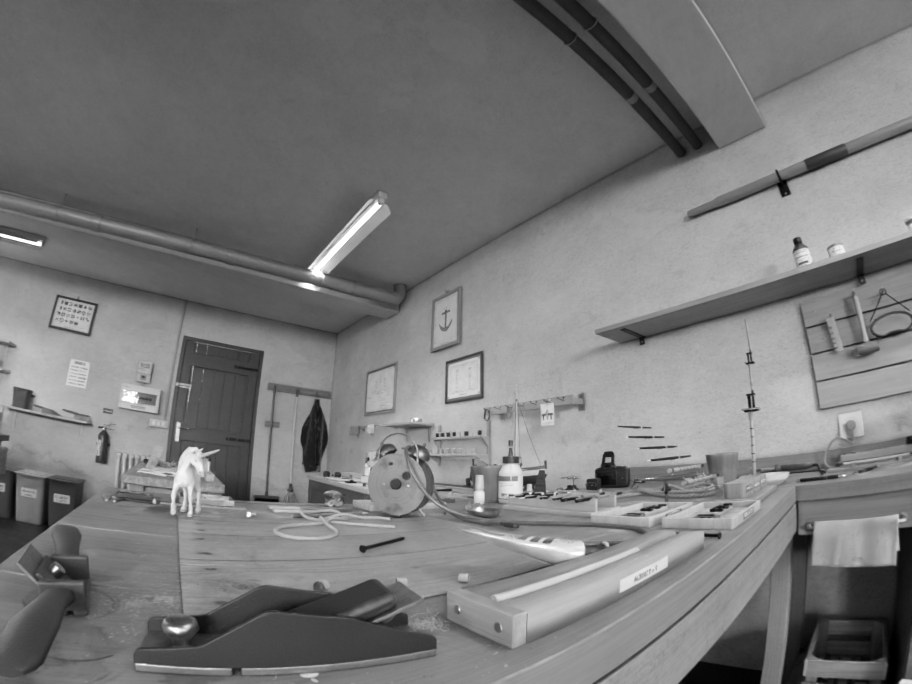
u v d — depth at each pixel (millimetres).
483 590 249
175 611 186
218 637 137
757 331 1266
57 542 189
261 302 3838
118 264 2927
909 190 817
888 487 537
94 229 2012
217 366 3841
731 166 1425
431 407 2882
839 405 960
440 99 1564
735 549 377
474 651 188
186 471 471
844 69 988
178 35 1118
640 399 1625
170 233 2328
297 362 4403
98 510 384
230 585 248
